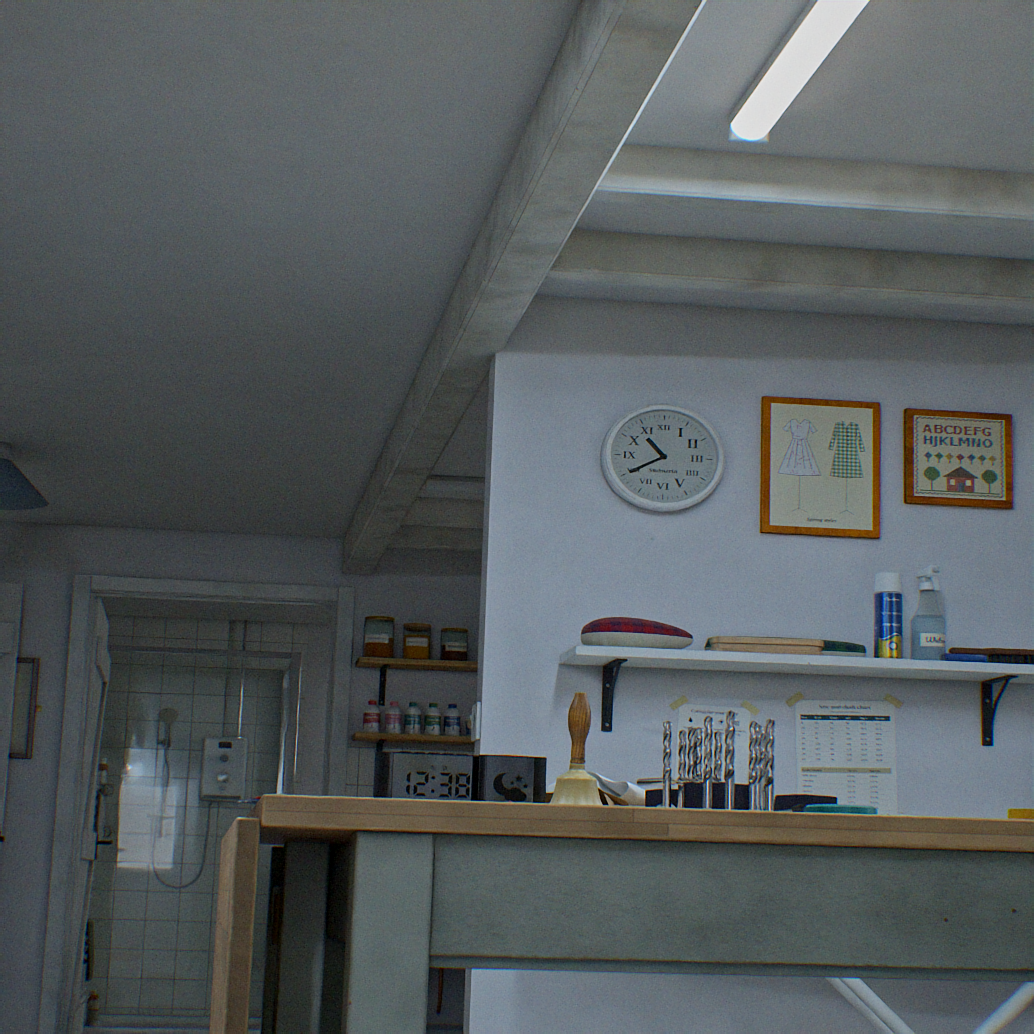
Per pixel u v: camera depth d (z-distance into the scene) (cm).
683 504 461.1
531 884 200.6
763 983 446.6
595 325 470.9
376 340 513.5
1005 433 476.3
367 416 596.2
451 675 799.1
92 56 341.9
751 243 427.5
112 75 349.7
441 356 484.2
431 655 799.6
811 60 323.3
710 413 470.2
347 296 476.1
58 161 392.2
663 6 283.0
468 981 443.4
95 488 717.1
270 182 400.5
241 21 326.3
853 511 468.0
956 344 481.0
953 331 481.5
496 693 451.6
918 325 480.7
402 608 801.8
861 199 378.3
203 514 761.5
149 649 965.3
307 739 1055.8
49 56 342.4
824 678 461.5
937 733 462.3
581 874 201.4
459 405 518.4
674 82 345.8
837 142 370.9
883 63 335.5
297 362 537.2
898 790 458.7
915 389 477.6
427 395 512.2
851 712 460.6
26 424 619.5
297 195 407.6
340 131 372.5
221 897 250.7
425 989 196.0
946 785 460.3
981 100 349.7
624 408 467.9
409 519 713.5
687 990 444.3
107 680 860.7
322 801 195.2
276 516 761.3
